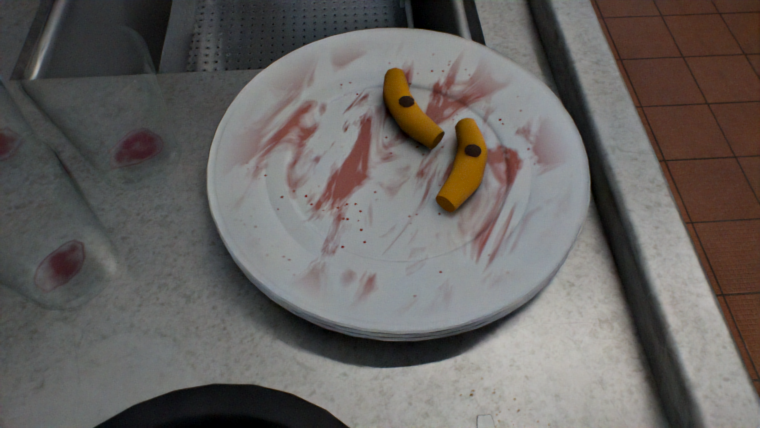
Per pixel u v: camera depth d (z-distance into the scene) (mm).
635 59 1737
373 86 423
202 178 398
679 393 298
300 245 346
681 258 333
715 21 1837
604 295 352
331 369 325
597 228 379
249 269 326
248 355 329
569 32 441
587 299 351
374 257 346
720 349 303
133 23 705
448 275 335
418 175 380
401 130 401
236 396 312
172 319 341
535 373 325
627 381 323
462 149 369
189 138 418
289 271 330
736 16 1852
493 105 411
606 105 399
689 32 1806
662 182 363
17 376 322
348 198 369
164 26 817
